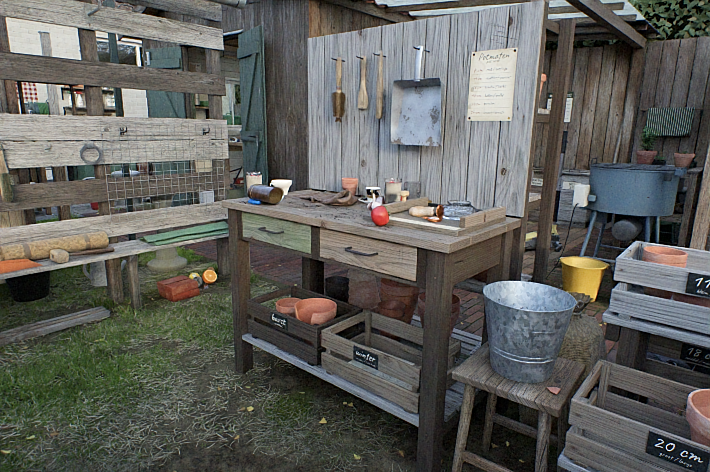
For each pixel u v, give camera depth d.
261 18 4.502
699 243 2.683
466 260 1.444
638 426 1.033
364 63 1.959
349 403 1.892
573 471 1.145
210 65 3.160
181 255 4.012
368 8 4.597
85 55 2.570
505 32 1.575
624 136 5.330
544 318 1.202
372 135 2.019
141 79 2.799
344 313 2.015
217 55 3.173
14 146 2.375
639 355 1.481
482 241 1.511
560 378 1.312
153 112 5.843
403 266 1.407
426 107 1.775
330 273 3.602
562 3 4.114
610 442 1.192
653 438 1.013
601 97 5.502
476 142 1.709
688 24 5.146
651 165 3.467
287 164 4.609
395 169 1.969
